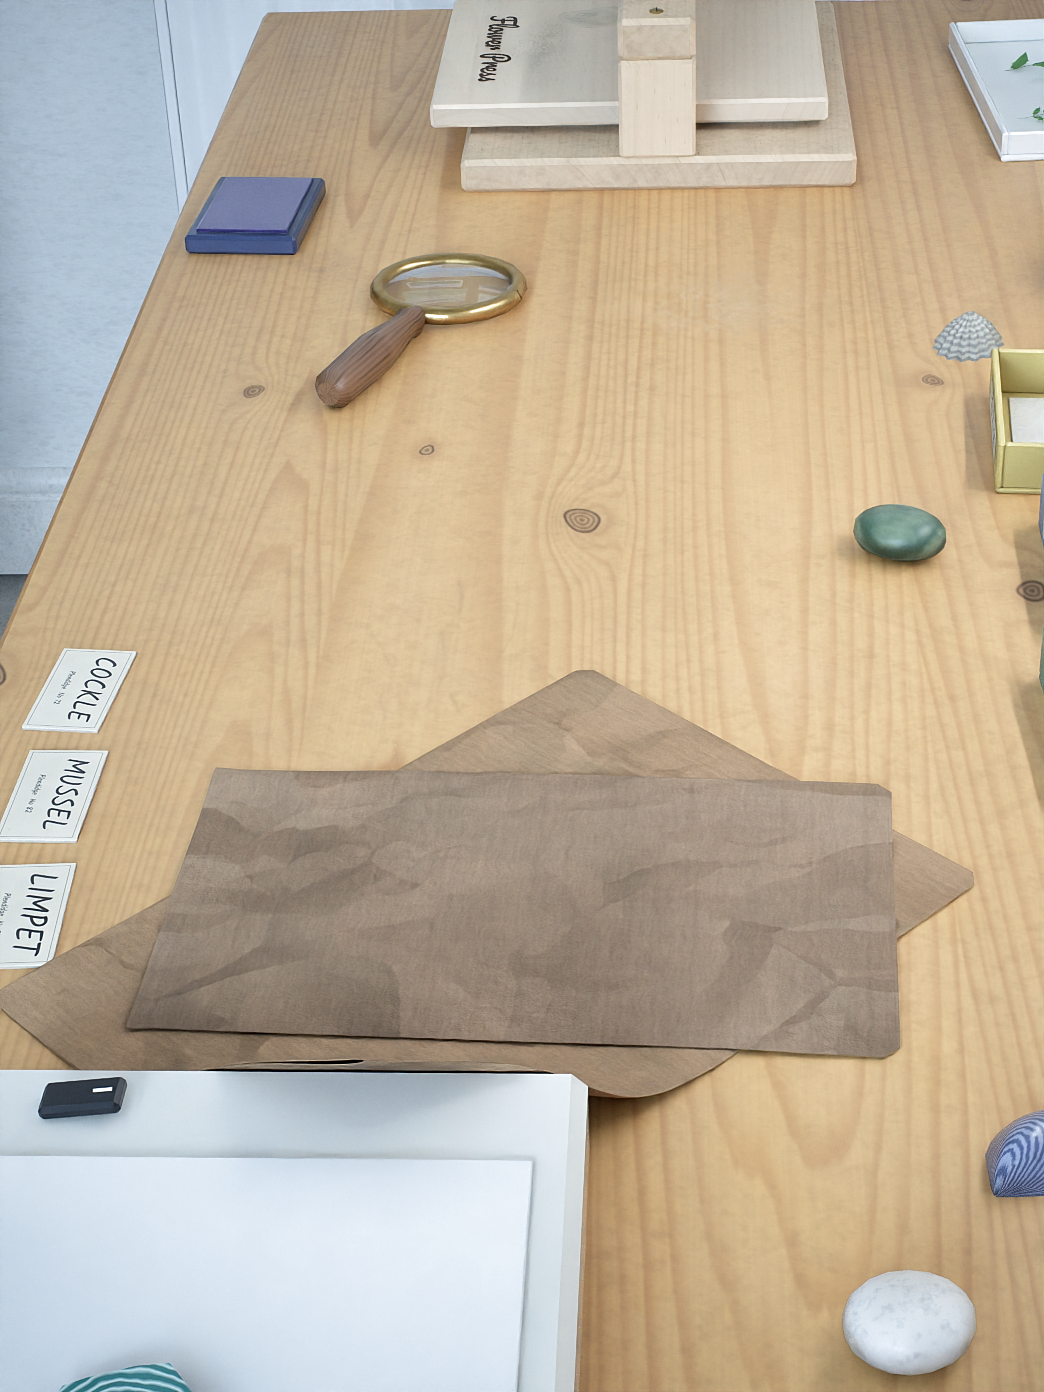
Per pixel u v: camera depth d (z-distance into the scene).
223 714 1.033
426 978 0.884
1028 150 1.492
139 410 1.266
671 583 1.107
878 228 1.421
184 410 1.264
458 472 1.199
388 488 1.189
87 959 0.900
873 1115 0.822
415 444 1.225
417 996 0.876
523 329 1.328
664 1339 0.746
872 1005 0.863
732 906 0.911
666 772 0.984
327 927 0.910
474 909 0.915
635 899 0.917
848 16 1.724
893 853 0.936
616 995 0.872
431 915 0.913
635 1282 0.765
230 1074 0.793
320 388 1.250
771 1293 0.759
